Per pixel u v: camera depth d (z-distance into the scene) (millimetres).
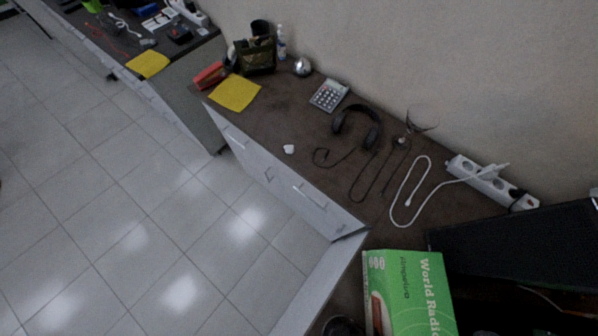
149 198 1589
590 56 380
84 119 1865
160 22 1069
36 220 1483
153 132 1841
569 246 265
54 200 1549
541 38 403
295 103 769
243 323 1284
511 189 624
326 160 672
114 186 1615
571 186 561
